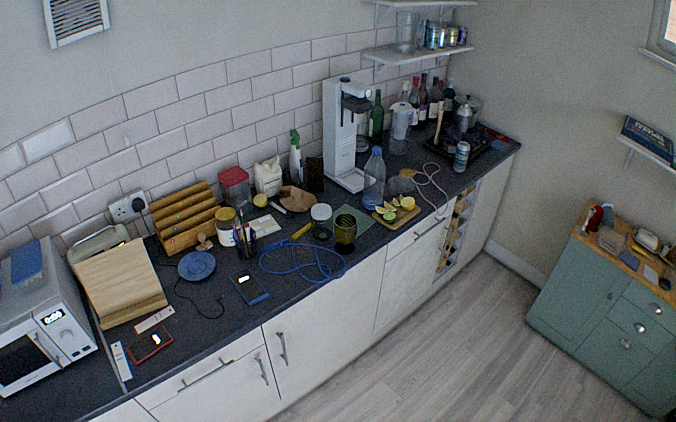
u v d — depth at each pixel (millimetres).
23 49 757
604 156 1602
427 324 2143
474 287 2349
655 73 1164
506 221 2353
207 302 1180
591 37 1377
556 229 2042
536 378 1779
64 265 1093
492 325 2104
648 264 1347
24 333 767
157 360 996
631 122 1302
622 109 1407
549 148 1881
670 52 1095
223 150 1472
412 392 1801
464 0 1768
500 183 2141
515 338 2013
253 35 1292
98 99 1026
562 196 1926
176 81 1188
